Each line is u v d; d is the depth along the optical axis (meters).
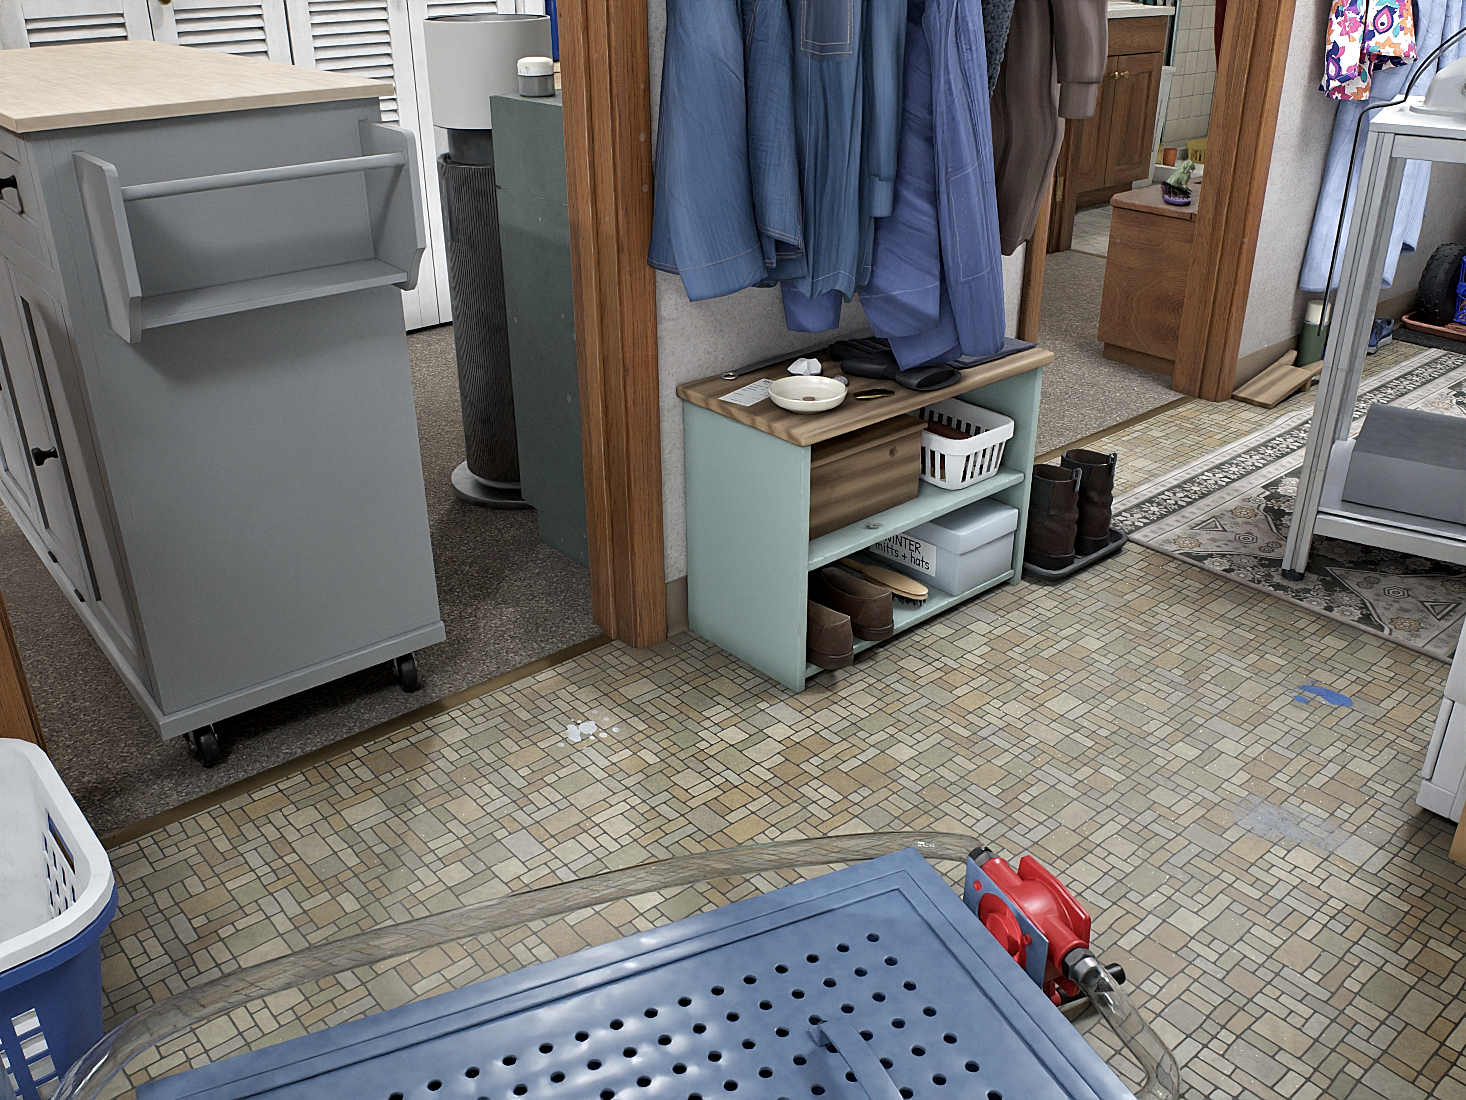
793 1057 1.150
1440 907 1.568
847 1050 1.112
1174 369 3.316
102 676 2.072
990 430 2.166
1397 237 3.179
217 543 1.716
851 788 1.802
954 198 1.790
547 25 2.367
